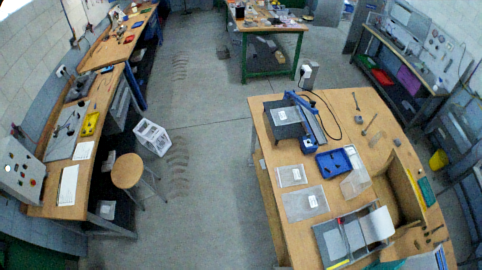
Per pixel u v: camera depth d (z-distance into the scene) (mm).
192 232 1636
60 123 1226
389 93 2551
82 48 1742
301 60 3245
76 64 1652
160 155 2048
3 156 503
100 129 1231
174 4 4702
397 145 1143
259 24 2163
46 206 808
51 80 1223
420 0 1717
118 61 1795
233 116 2445
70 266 1115
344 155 1098
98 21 2019
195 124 2364
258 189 1906
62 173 971
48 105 1196
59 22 1193
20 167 644
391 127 1262
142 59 2994
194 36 3758
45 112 1152
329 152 1114
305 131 1125
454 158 1487
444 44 1522
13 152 595
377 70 2880
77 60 1664
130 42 2002
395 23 2343
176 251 1516
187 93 2688
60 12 1163
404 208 818
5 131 647
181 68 3053
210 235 1629
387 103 2716
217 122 2394
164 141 2203
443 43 1534
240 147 2186
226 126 2352
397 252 736
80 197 895
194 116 2439
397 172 828
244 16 2204
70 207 844
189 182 1930
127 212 1534
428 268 480
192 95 2663
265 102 1256
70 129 1133
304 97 1402
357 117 1261
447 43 1451
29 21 750
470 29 1050
